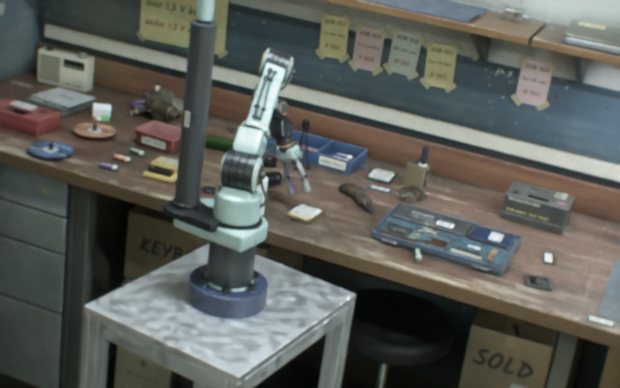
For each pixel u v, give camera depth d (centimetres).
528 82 285.8
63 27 336.2
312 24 304.8
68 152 273.7
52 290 281.4
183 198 213.4
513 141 290.1
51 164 267.9
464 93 293.8
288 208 262.8
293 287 232.1
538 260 254.5
